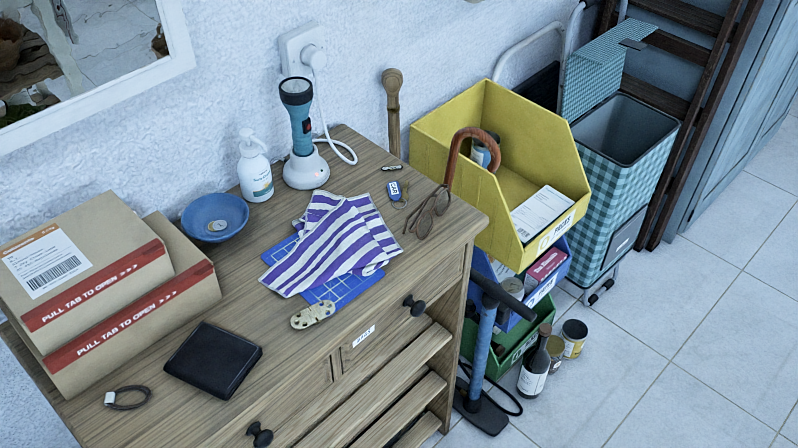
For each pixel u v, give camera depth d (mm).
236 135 1221
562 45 1957
